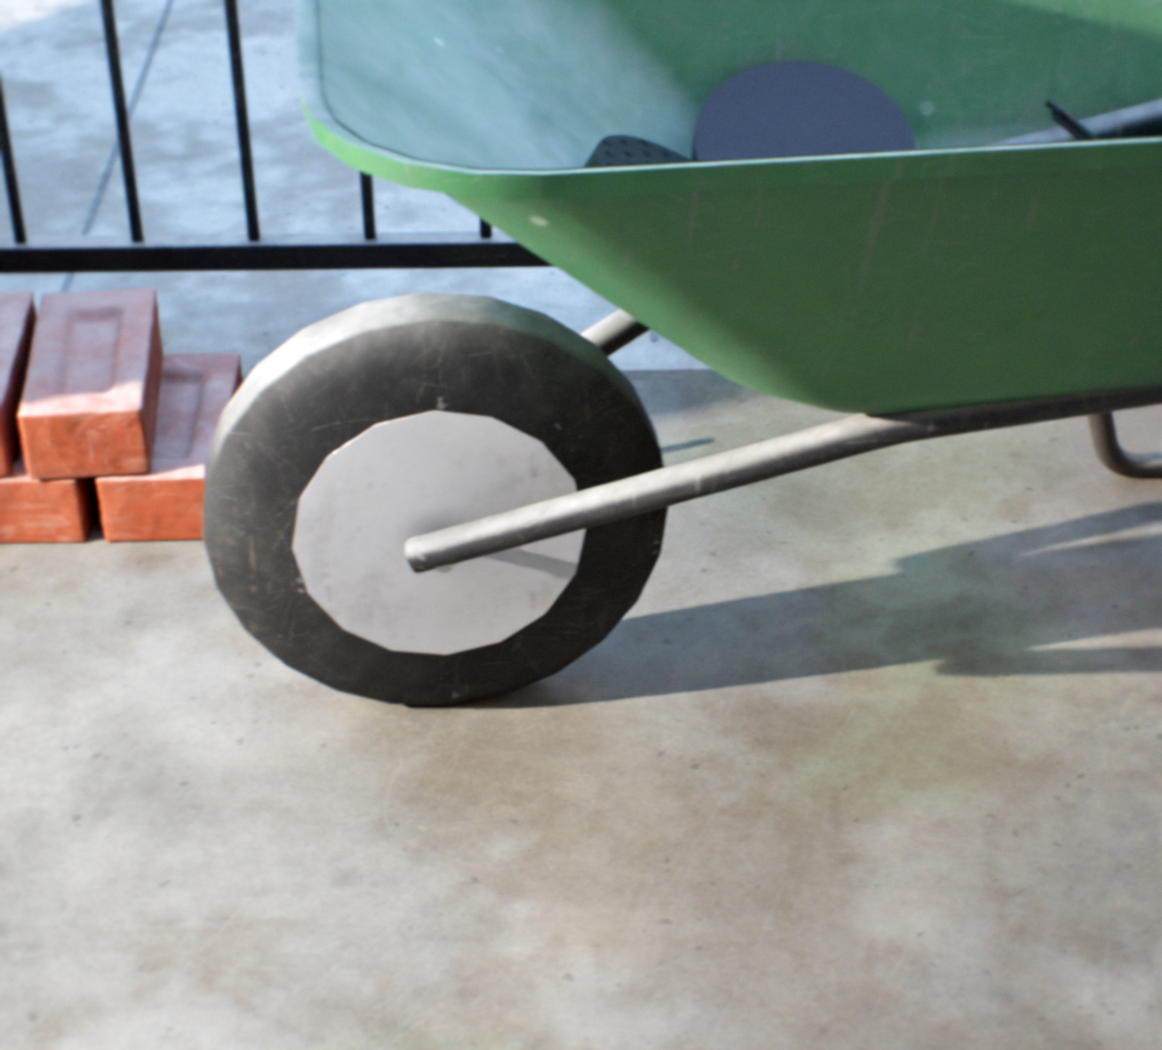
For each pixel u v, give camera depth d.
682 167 1.263
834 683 1.826
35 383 1.951
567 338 1.651
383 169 1.280
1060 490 2.057
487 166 1.478
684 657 1.853
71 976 1.558
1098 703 1.806
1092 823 1.690
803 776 1.732
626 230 1.316
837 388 1.468
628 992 1.548
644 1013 1.532
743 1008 1.536
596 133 1.724
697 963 1.570
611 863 1.652
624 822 1.689
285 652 1.742
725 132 1.738
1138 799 1.712
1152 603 1.916
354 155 1.289
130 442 1.933
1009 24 1.815
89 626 1.884
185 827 1.683
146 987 1.550
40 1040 1.510
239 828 1.682
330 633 1.723
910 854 1.662
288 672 1.835
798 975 1.561
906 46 1.808
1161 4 1.827
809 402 1.487
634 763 1.744
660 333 1.448
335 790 1.717
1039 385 1.492
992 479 2.072
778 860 1.656
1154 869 1.649
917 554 1.974
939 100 1.819
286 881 1.636
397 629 1.728
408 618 1.724
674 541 1.989
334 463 1.642
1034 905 1.618
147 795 1.712
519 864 1.651
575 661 1.848
